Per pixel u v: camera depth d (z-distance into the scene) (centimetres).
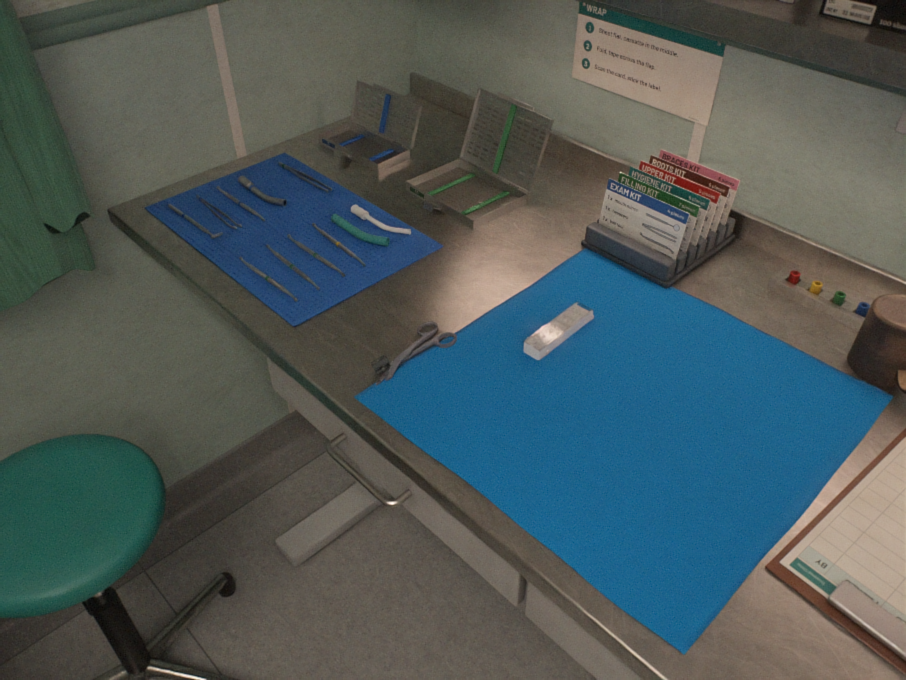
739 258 124.3
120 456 129.8
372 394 100.8
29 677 163.6
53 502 122.3
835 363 105.2
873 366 100.8
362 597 177.6
